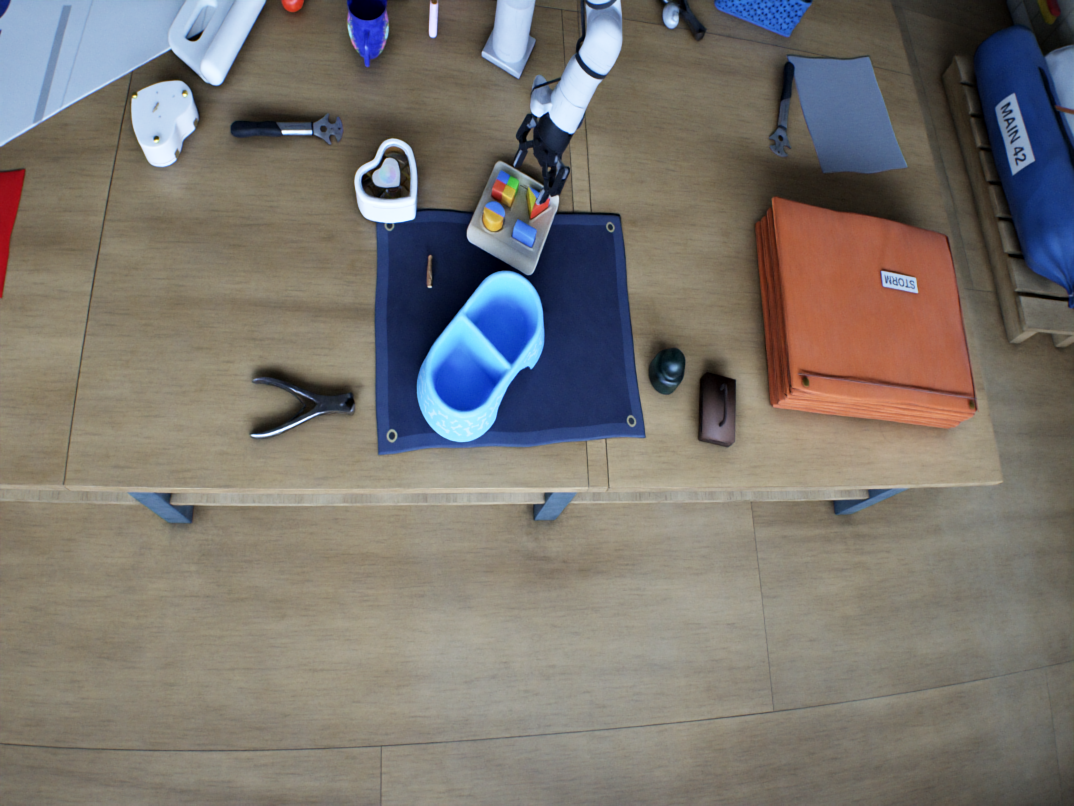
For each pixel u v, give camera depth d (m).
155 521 1.763
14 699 1.565
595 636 1.926
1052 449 2.476
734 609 2.033
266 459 1.270
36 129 1.346
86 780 1.558
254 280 1.360
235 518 1.811
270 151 1.445
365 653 1.789
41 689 1.588
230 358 1.307
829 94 1.843
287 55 1.519
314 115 1.491
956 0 3.121
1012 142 2.496
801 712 1.988
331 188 1.450
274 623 1.761
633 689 1.908
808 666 2.032
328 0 1.584
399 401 1.353
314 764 1.689
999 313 2.600
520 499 1.793
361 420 1.328
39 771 1.535
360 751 1.721
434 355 1.316
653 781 1.850
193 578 1.746
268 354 1.325
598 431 1.423
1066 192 2.331
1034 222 2.405
